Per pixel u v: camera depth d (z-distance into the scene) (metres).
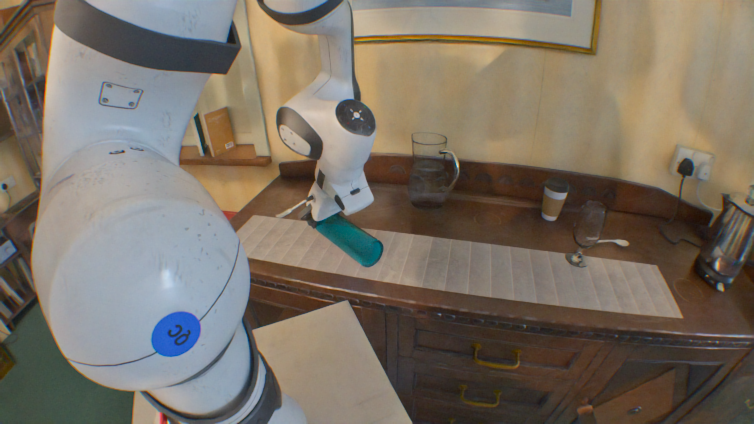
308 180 1.080
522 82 0.765
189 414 0.223
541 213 0.833
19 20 0.725
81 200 0.096
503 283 0.627
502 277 0.642
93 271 0.086
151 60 0.131
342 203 0.593
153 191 0.109
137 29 0.114
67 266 0.083
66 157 0.143
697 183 0.707
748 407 0.588
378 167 0.994
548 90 0.752
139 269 0.095
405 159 0.952
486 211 0.856
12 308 1.647
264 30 0.878
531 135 0.837
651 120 0.682
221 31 0.155
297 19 0.343
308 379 0.442
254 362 0.272
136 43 0.119
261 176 1.213
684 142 0.668
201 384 0.206
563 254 0.683
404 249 0.742
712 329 0.438
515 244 0.730
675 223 0.747
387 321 0.704
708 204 0.720
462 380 0.763
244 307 0.150
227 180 1.279
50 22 0.788
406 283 0.651
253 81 0.974
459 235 0.774
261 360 0.308
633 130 0.718
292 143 0.536
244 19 0.855
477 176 0.910
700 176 0.654
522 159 0.885
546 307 0.564
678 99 0.616
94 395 1.297
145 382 0.108
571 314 0.542
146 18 0.113
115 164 0.117
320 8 0.336
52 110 0.135
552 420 0.771
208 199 0.139
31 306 1.834
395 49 0.818
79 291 0.084
